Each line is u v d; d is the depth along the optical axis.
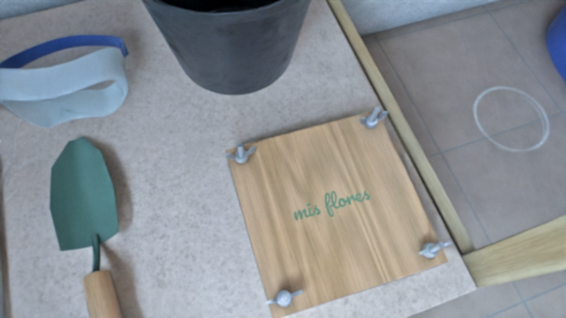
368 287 0.368
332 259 0.377
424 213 0.398
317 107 0.489
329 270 0.373
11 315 0.383
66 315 0.385
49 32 0.528
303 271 0.372
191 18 0.331
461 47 0.891
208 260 0.410
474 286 0.405
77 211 0.422
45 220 0.423
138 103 0.486
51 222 0.422
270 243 0.382
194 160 0.456
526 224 0.723
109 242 0.415
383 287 0.403
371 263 0.377
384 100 0.512
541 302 0.667
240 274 0.405
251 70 0.433
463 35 0.906
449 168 0.766
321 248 0.382
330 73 0.511
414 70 0.861
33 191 0.436
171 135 0.468
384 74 0.855
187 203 0.434
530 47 0.896
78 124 0.472
